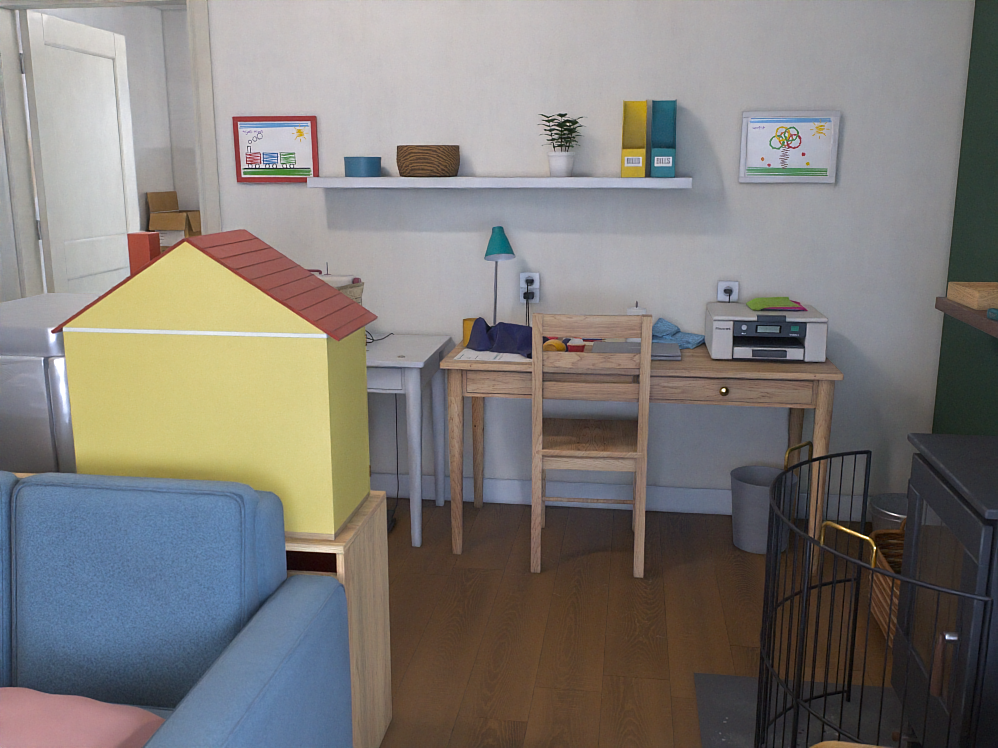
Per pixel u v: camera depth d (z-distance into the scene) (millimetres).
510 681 2699
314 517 2066
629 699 2606
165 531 1862
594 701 2597
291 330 1983
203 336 2016
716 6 3584
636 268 3835
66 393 2866
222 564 1854
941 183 3595
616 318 3179
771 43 3582
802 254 3726
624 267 3841
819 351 3352
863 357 3773
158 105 7734
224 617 1859
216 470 2078
